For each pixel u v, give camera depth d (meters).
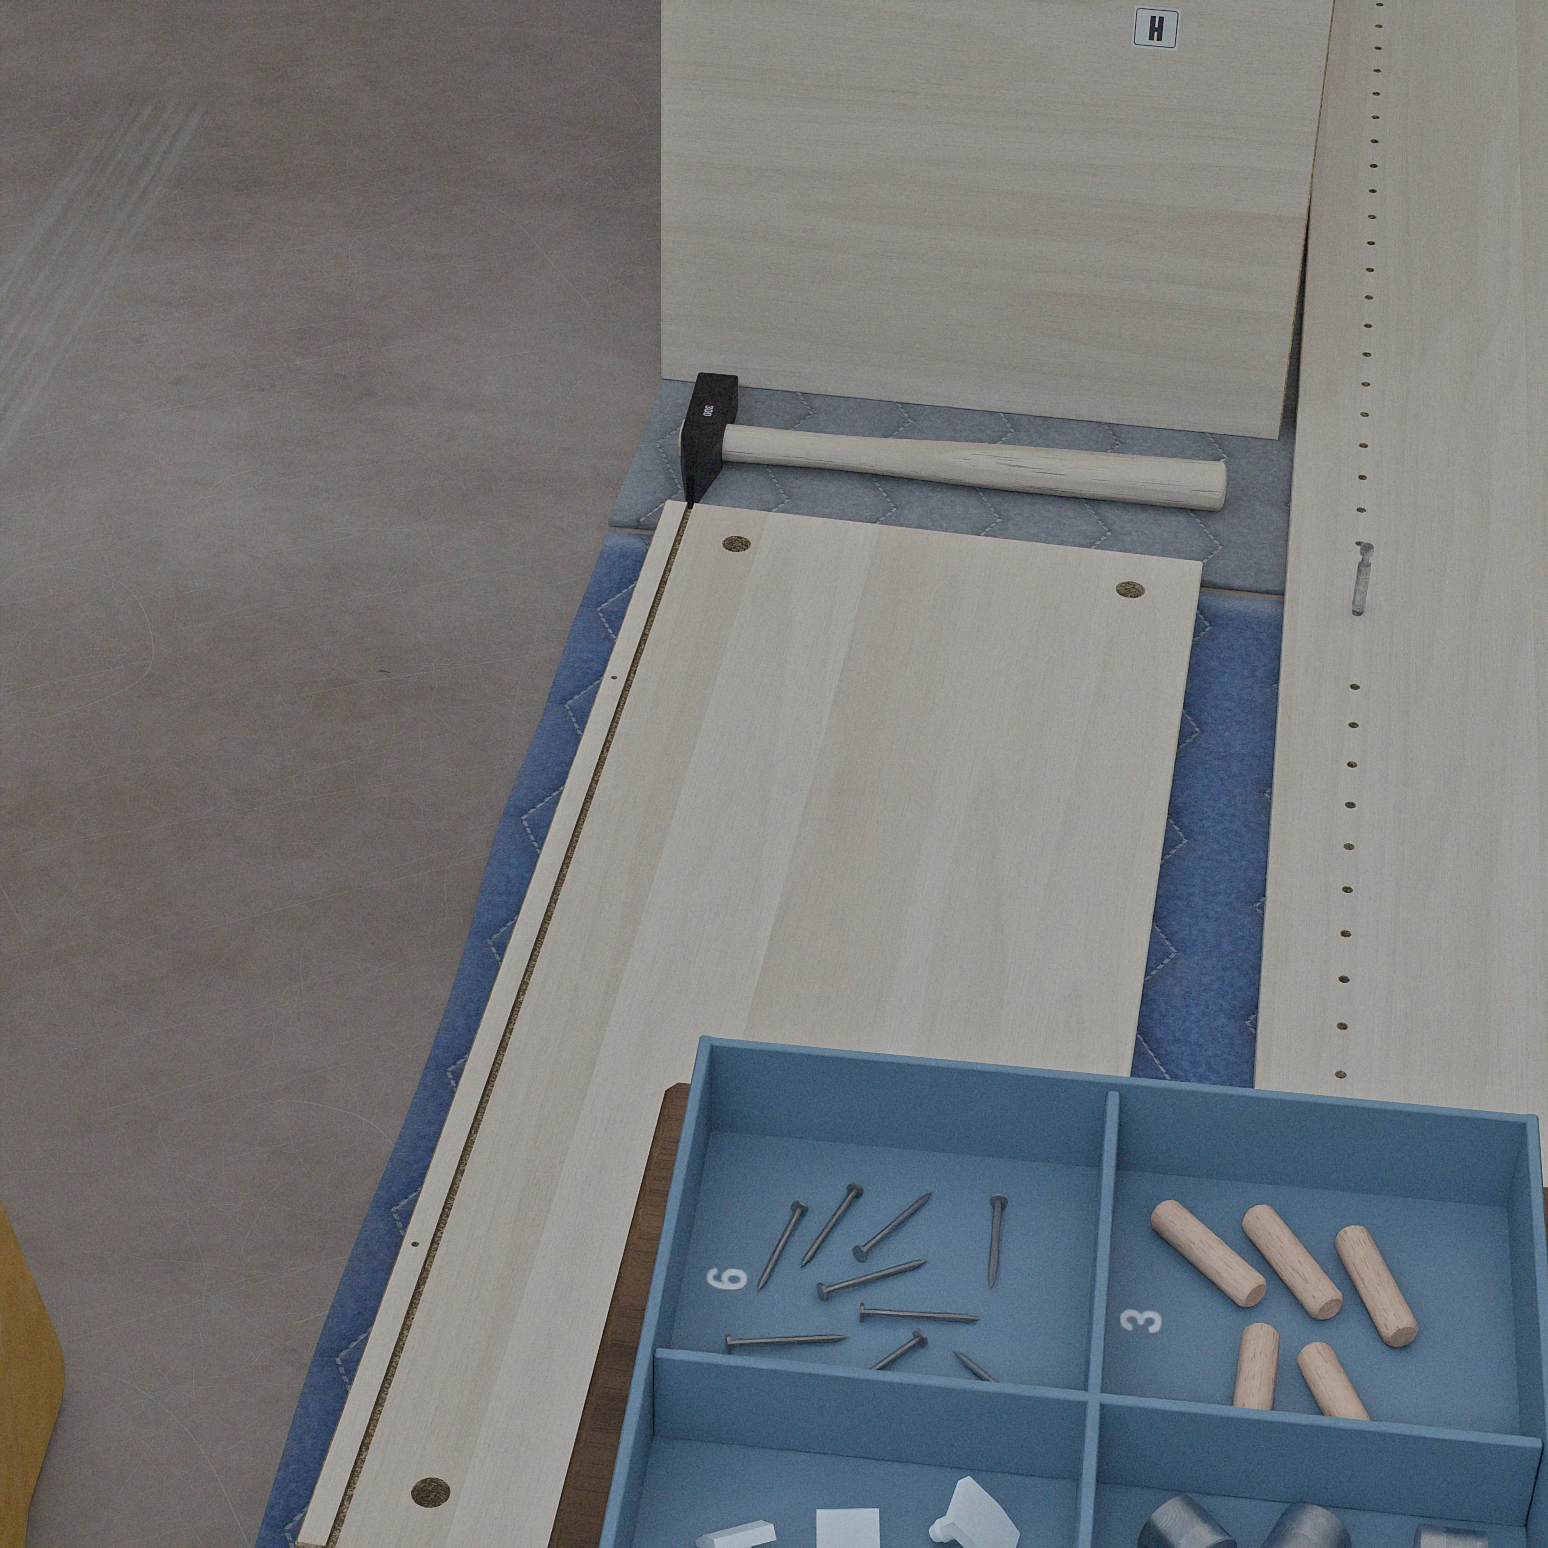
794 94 1.938
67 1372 1.473
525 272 2.165
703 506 1.930
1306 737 1.781
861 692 1.804
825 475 1.988
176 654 1.858
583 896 1.677
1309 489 1.954
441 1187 1.526
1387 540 1.917
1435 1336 0.753
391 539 1.943
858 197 1.970
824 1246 0.770
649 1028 1.606
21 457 1.999
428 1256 1.501
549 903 1.676
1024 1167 0.790
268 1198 1.553
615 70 2.369
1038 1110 0.782
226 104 2.323
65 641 1.865
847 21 1.907
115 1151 1.574
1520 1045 1.608
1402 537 1.919
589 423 2.036
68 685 1.836
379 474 1.992
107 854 1.732
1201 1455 0.711
